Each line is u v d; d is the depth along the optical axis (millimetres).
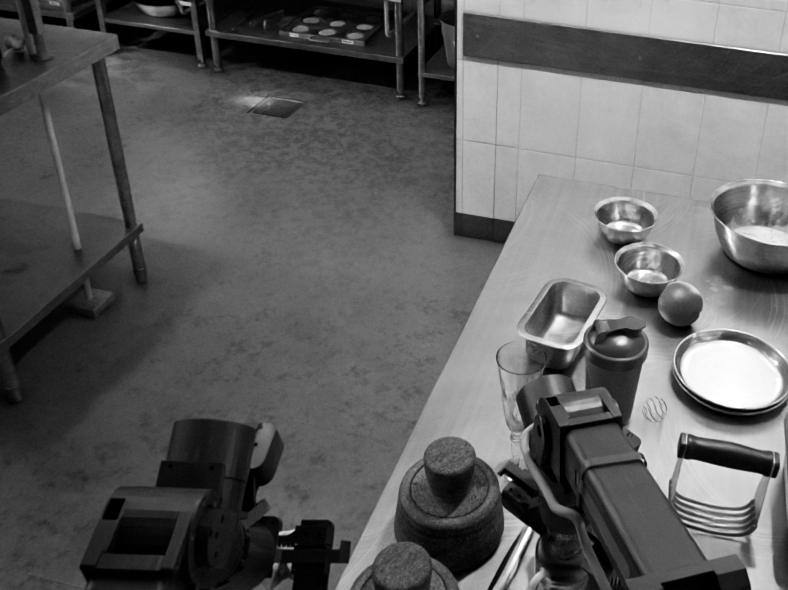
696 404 1393
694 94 2928
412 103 4352
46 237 2858
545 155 3153
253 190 3588
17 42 2467
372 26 4556
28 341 2762
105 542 584
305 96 4352
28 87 2352
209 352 2766
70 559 2127
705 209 1893
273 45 4377
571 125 3076
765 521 1209
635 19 2853
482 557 1119
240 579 715
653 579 626
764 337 1541
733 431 1348
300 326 2894
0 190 3484
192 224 3358
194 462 674
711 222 1850
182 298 2982
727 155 3003
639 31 2869
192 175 3661
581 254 1725
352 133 4052
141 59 4618
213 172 3690
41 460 2373
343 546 757
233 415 2548
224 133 3984
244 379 2674
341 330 2889
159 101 4218
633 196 1923
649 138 3036
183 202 3484
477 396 1381
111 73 4453
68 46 2563
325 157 3850
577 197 1906
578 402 833
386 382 2696
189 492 619
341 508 2295
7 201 3022
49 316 2867
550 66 2979
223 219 3398
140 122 4028
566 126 3082
